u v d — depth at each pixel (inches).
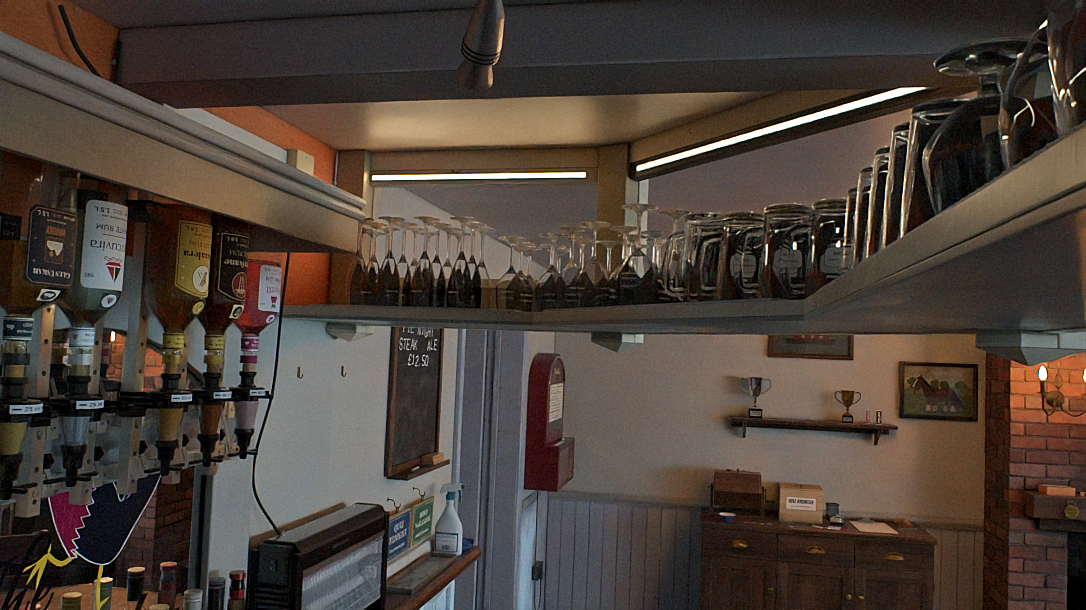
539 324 67.95
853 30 44.25
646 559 203.69
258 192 53.87
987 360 187.89
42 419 43.30
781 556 180.25
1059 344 43.66
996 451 180.28
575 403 210.37
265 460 74.52
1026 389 172.13
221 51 52.62
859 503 194.01
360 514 84.34
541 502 201.71
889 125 69.68
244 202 52.28
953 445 190.51
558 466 180.33
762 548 181.23
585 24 47.51
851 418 191.18
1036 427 171.20
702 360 204.33
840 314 36.41
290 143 77.46
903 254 21.09
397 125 76.24
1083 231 12.66
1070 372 170.59
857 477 194.54
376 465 99.85
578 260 180.57
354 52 50.57
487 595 173.14
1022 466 171.23
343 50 50.74
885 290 23.99
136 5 50.57
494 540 174.17
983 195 14.91
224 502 65.98
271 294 58.87
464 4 48.81
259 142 70.94
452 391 128.96
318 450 84.75
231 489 66.93
